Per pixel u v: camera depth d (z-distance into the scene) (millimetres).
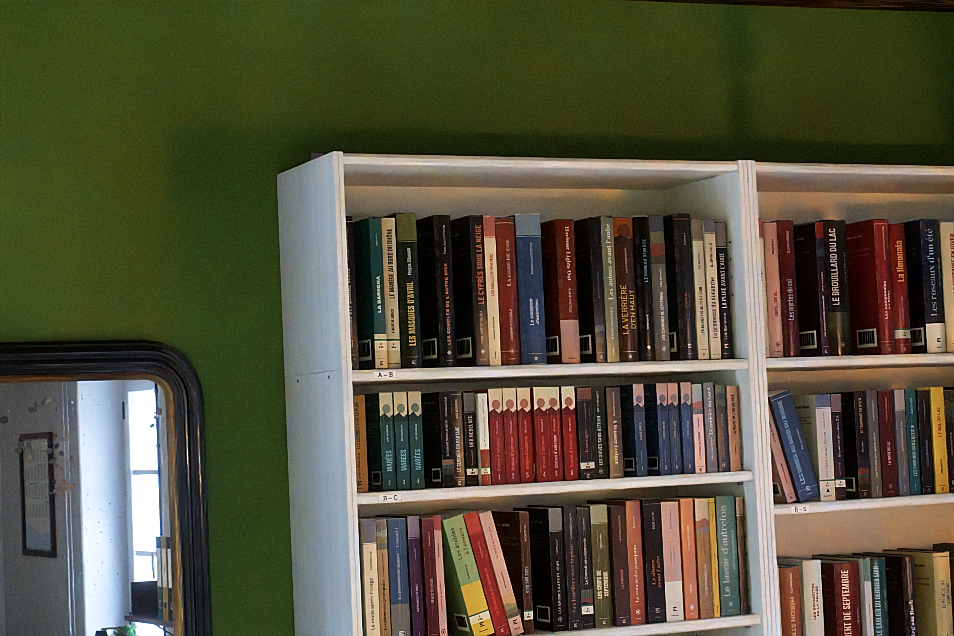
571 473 3385
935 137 4080
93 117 3330
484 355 3331
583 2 3748
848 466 3671
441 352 3304
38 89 3293
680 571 3464
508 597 3315
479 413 3317
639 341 3467
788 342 3600
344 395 3186
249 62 3455
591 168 3418
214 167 3414
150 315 3347
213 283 3398
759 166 3561
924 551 3729
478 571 3299
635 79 3785
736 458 3529
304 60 3499
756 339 3528
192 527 3317
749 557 3527
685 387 3495
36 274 3270
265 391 3424
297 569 3395
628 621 3406
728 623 3467
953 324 3757
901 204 4018
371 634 3204
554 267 3418
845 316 3655
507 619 3314
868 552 3812
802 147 3937
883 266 3696
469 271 3342
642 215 3758
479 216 3346
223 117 3427
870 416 3660
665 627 3413
